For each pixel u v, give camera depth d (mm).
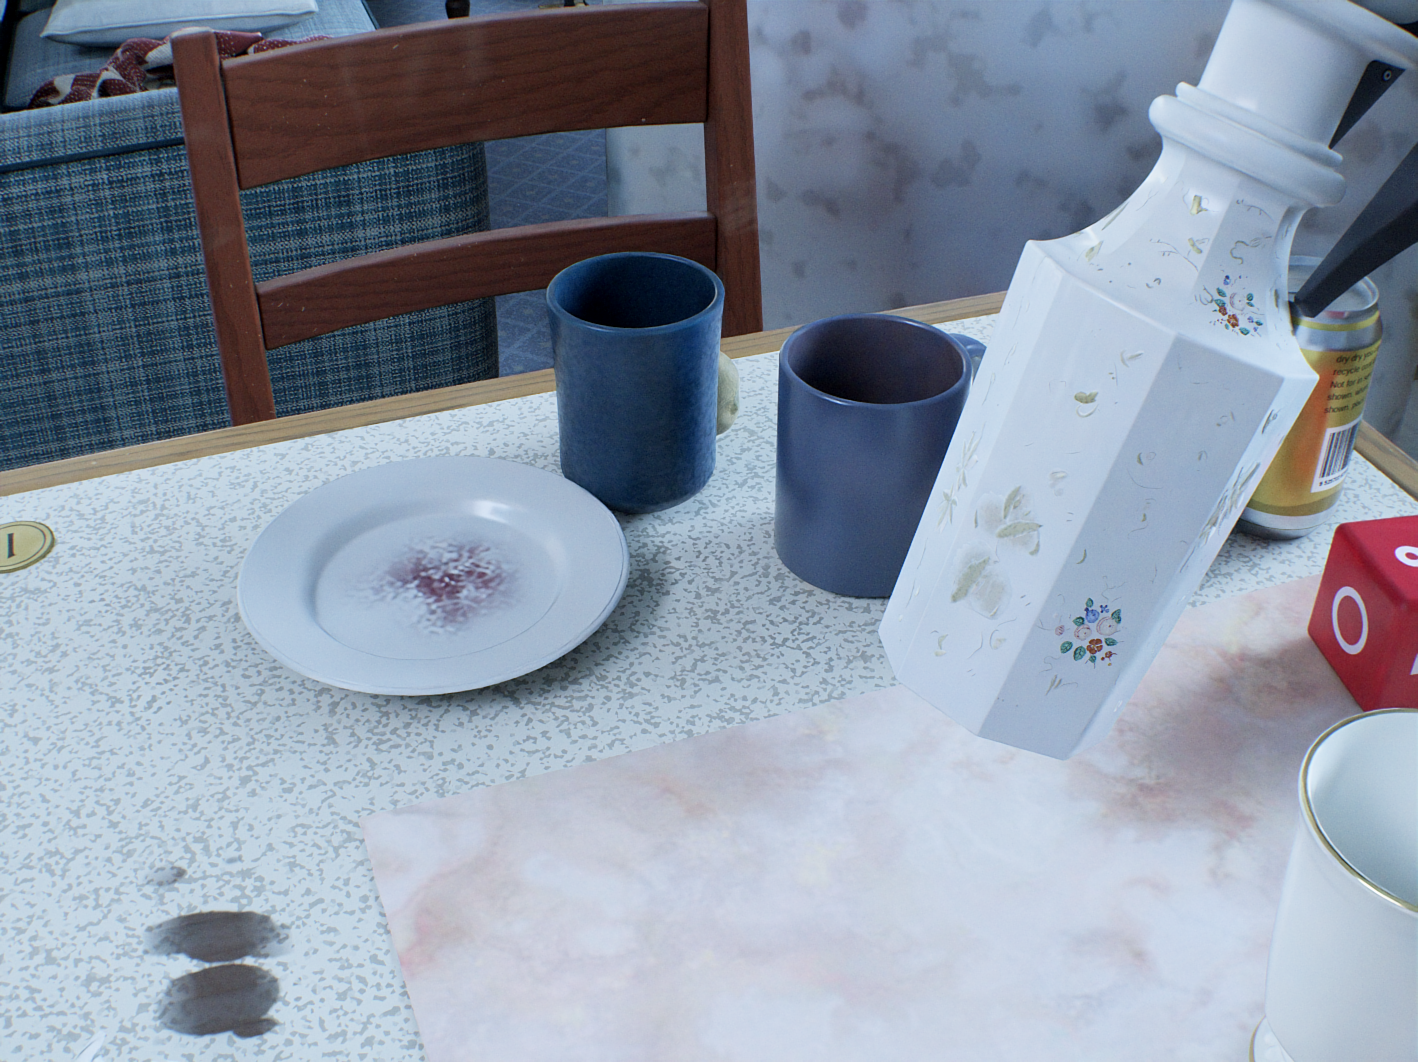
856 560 680
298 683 644
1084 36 1180
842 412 640
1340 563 637
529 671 625
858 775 603
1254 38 391
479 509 730
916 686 450
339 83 1001
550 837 575
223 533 729
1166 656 662
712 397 718
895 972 526
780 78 1293
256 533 729
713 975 525
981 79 1226
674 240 1124
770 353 872
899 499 662
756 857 569
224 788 593
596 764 607
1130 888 556
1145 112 1200
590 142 3109
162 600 687
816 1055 498
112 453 784
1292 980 443
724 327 1153
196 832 574
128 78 1906
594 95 1072
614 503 725
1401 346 1270
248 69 963
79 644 661
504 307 2531
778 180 1345
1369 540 628
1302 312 424
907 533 674
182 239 1635
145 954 526
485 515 730
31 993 510
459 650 653
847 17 1239
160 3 2169
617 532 700
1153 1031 504
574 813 586
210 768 602
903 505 664
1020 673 432
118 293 1644
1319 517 719
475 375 1857
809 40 1263
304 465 777
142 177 1589
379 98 1020
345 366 1780
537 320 2496
